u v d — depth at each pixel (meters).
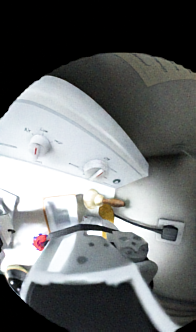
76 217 0.208
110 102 0.148
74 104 0.062
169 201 0.351
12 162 0.080
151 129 0.238
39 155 0.100
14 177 0.092
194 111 0.105
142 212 0.427
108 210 0.375
